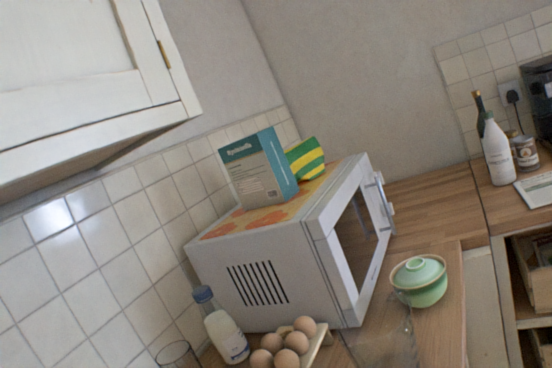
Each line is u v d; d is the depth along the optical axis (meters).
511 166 0.945
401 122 1.417
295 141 1.578
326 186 0.797
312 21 1.433
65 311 0.562
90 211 0.674
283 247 0.672
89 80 0.388
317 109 1.561
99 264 0.657
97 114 0.389
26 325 0.492
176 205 0.888
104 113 0.398
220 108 1.179
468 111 1.269
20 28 0.323
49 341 0.516
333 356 0.623
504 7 1.079
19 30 0.322
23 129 0.303
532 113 1.149
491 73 1.178
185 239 0.882
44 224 0.577
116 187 0.746
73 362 0.539
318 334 0.633
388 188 1.457
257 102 1.403
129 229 0.746
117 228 0.720
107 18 0.440
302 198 0.773
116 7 0.449
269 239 0.680
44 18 0.352
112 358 0.609
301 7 1.431
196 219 0.935
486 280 0.779
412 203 1.187
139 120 0.445
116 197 0.739
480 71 1.196
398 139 1.447
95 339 0.594
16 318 0.482
